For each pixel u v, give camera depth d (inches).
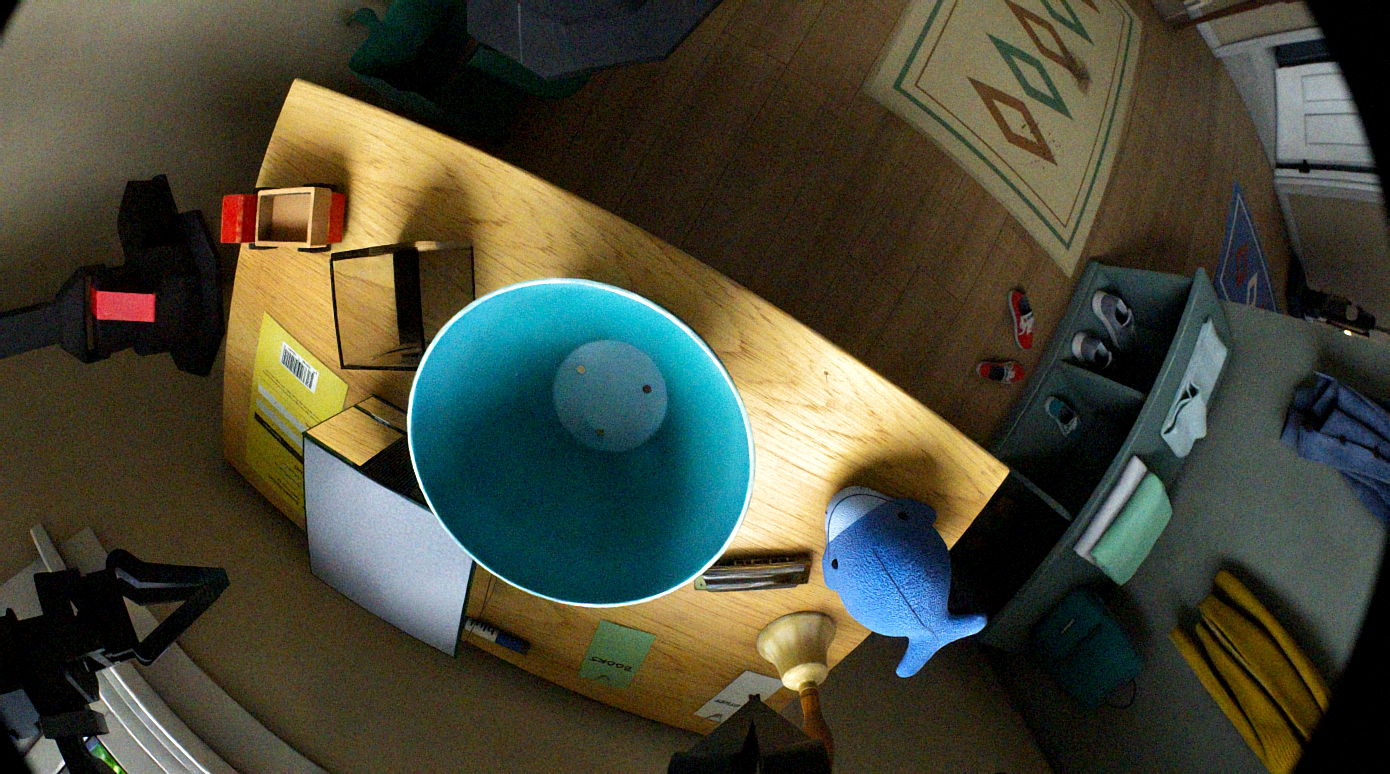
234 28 14.14
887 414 12.34
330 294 12.42
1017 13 28.35
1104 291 34.15
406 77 30.48
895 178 36.33
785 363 12.14
